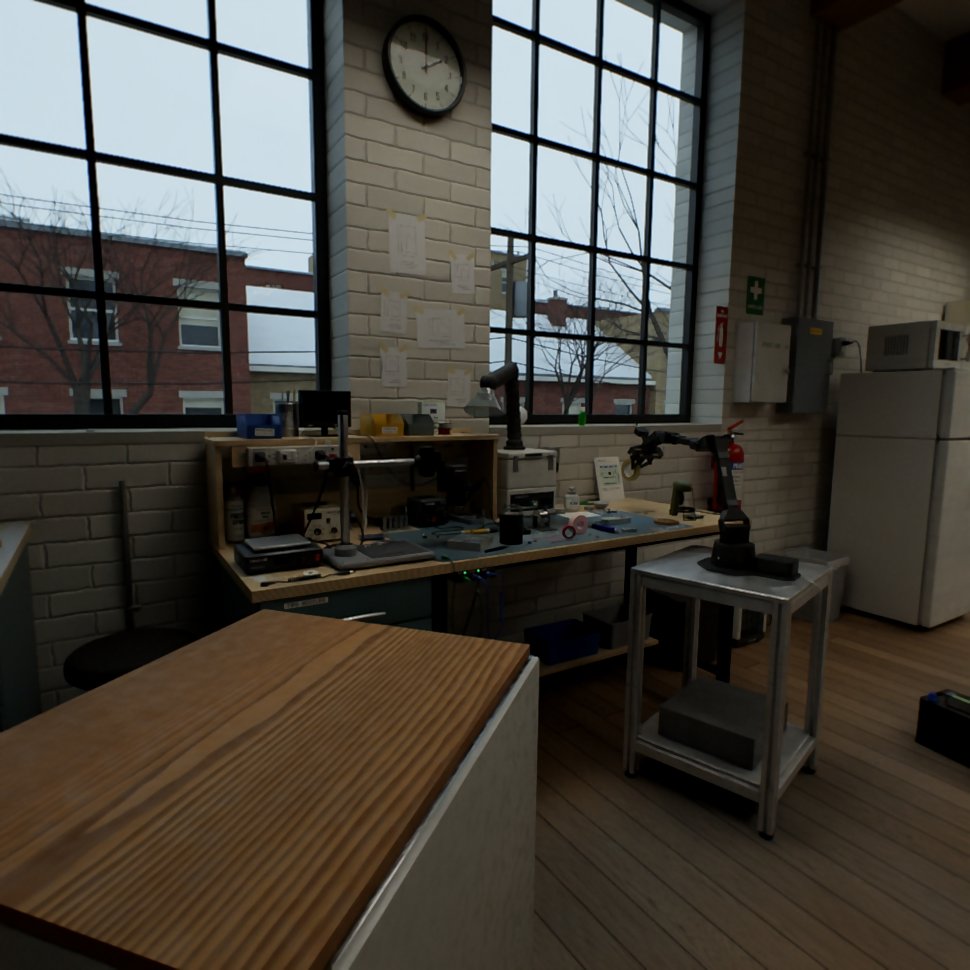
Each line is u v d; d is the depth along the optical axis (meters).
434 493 2.427
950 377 3.259
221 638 1.201
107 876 0.596
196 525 2.022
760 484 3.618
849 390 3.699
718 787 2.033
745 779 1.831
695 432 3.266
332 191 2.274
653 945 1.434
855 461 3.694
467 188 2.405
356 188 2.177
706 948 1.427
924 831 1.830
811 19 3.395
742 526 1.994
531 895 1.221
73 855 0.623
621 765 2.153
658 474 3.151
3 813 0.685
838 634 3.423
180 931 0.535
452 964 0.783
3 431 1.822
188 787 0.735
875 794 2.003
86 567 1.871
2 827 0.663
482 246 2.468
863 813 1.909
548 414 3.000
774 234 3.431
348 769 0.775
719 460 2.042
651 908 1.540
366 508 2.161
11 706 1.286
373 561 1.660
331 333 2.377
